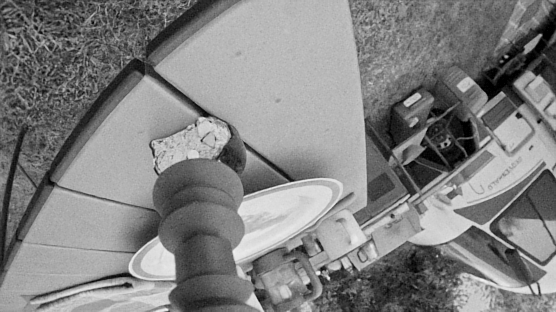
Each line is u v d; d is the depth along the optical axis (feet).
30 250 0.308
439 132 6.444
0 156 1.693
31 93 1.528
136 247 0.537
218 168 0.180
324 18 0.245
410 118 5.609
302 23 0.240
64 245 0.362
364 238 1.346
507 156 5.683
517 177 5.353
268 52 0.257
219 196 0.165
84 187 0.277
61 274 0.471
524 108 5.727
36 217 0.261
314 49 0.283
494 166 5.817
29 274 0.376
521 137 5.559
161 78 0.240
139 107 0.232
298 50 0.273
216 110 0.298
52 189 0.245
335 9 0.238
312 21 0.243
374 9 2.888
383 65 4.194
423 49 4.266
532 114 5.534
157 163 0.268
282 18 0.224
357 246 1.286
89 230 0.368
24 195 2.406
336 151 0.599
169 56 0.205
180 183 0.166
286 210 0.796
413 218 5.643
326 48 0.289
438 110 7.310
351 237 1.218
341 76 0.353
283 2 0.207
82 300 0.616
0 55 1.091
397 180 5.012
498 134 5.979
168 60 0.207
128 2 1.547
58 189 0.252
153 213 0.440
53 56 1.471
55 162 0.232
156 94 0.231
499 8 3.856
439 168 6.524
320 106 0.399
